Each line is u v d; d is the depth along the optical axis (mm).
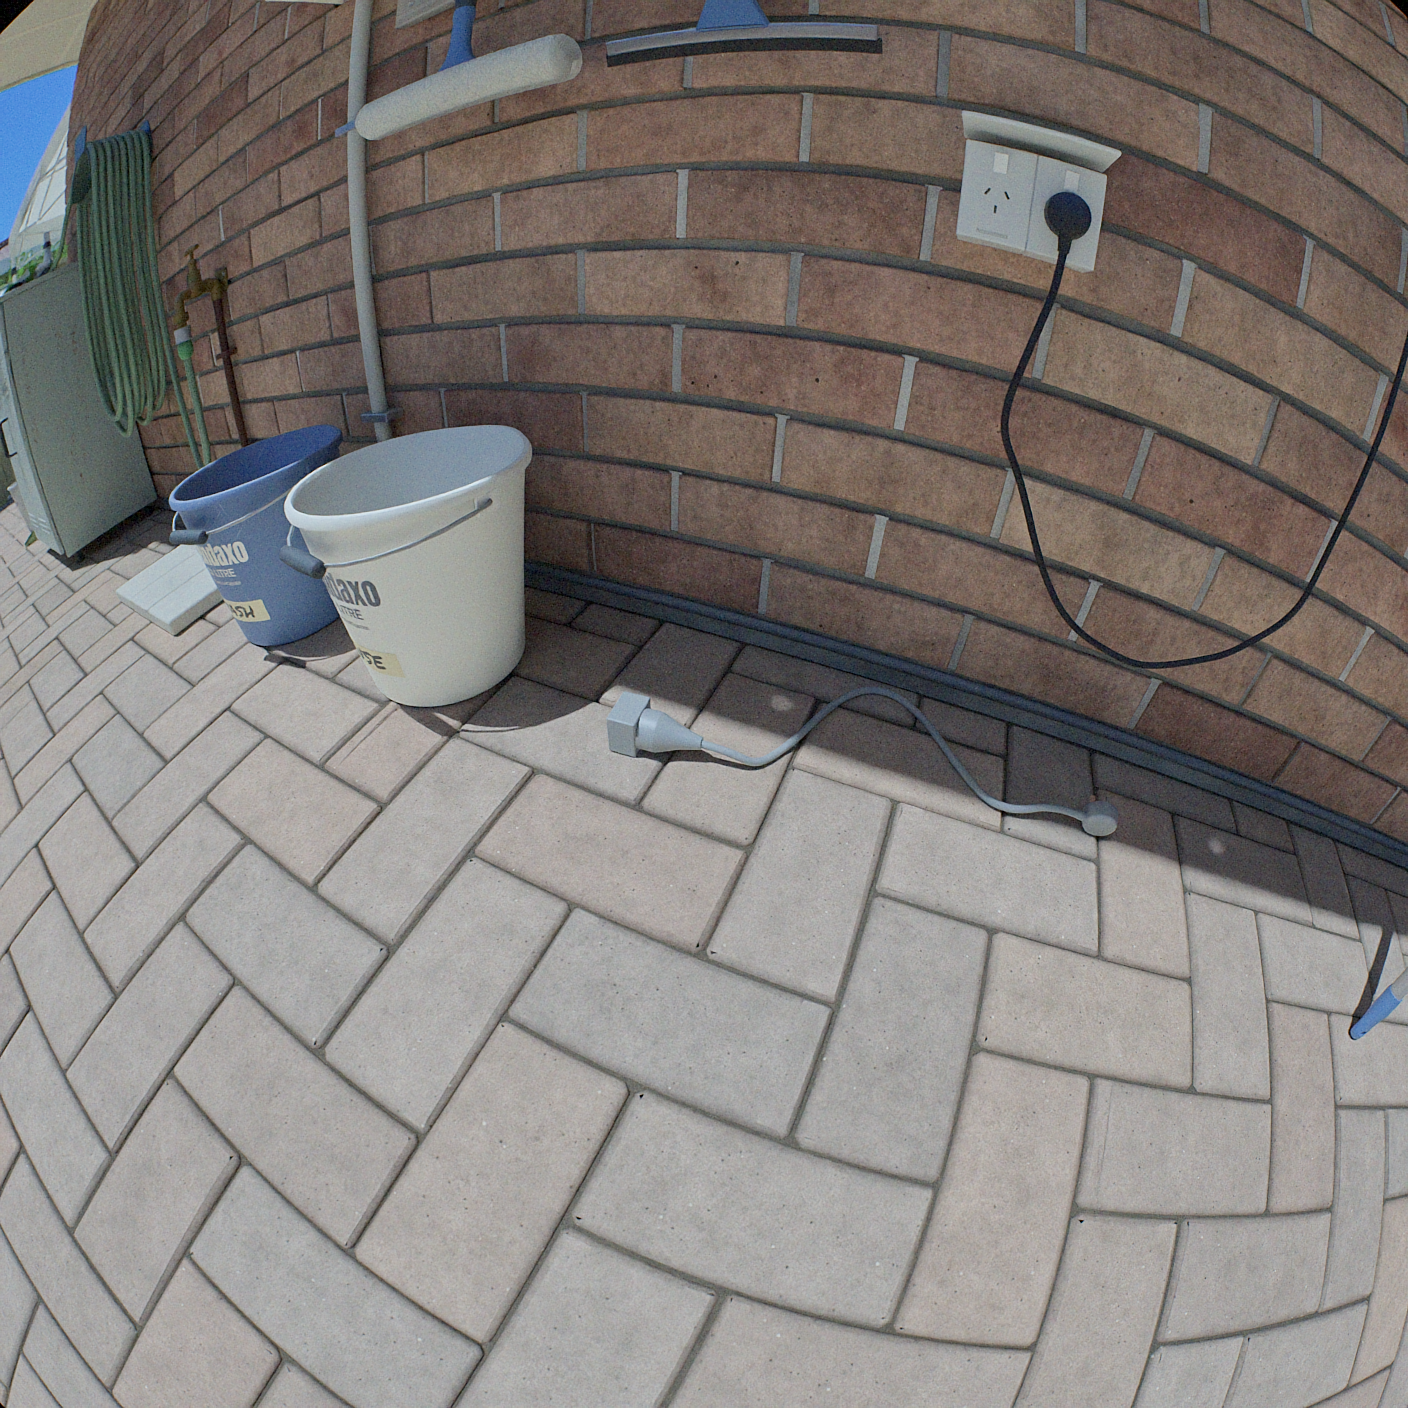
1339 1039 326
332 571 502
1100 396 419
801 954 456
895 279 433
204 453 825
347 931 435
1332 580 386
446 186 485
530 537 795
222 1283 188
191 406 911
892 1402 192
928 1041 399
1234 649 437
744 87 349
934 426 509
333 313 652
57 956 334
